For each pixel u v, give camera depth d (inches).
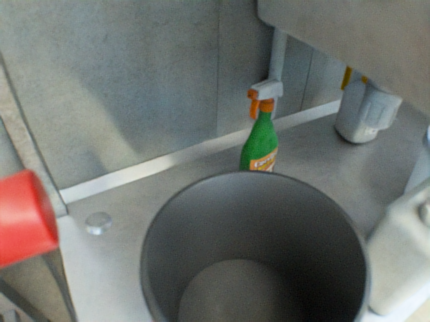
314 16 14.70
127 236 25.07
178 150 34.98
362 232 25.26
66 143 27.41
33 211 9.27
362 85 31.00
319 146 33.88
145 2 22.77
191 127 33.73
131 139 30.86
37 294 27.63
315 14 14.58
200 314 20.16
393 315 19.60
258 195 19.11
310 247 18.89
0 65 16.28
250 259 23.32
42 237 9.58
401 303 17.81
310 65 36.36
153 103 29.42
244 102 35.12
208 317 20.00
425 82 10.59
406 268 16.05
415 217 15.51
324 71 38.28
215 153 32.84
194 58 28.36
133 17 23.13
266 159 27.03
